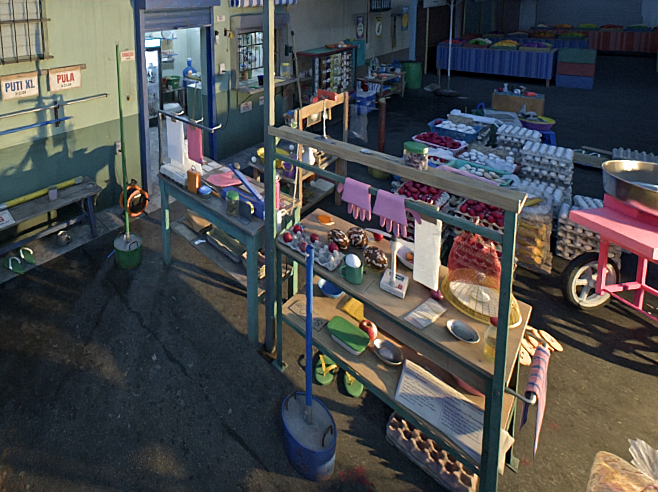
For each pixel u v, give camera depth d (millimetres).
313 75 5095
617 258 2429
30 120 3018
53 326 2235
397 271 1629
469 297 1467
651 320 2104
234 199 2085
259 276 2158
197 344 2076
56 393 1844
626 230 1863
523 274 2484
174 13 3801
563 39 8723
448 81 6884
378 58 7194
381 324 1493
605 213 2010
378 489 1433
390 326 1465
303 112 2856
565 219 2601
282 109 5260
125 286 2530
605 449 1527
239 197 2192
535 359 1287
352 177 3921
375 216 3210
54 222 3206
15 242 2825
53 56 3057
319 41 5773
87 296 2456
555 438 1572
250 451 1572
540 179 3089
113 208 3516
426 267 1313
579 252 2557
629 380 1789
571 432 1590
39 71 3019
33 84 2989
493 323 1203
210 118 4335
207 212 2276
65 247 2971
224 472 1506
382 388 1500
